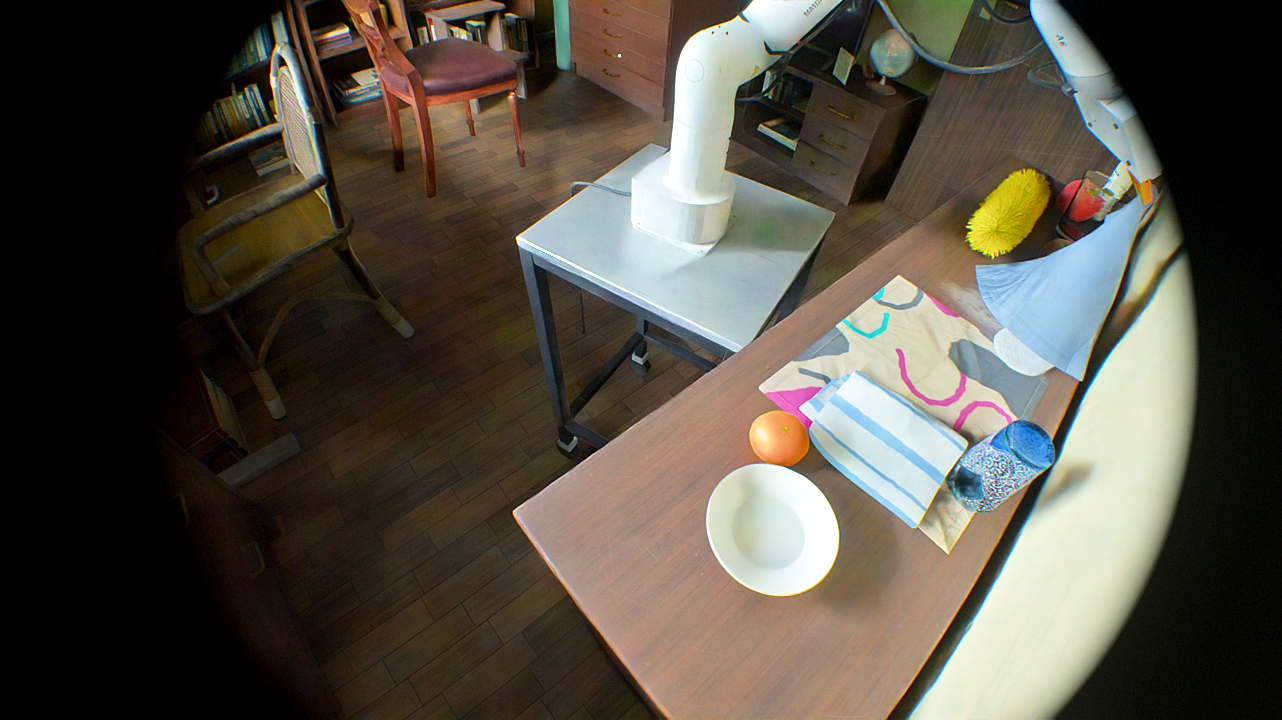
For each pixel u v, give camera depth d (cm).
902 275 61.7
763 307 63.1
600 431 132.7
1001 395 49.8
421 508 114.2
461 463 122.9
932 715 28.6
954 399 48.9
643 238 70.3
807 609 34.8
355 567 103.2
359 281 124.9
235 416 122.9
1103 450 37.0
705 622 33.7
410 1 224.3
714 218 67.0
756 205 78.7
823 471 42.4
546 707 90.2
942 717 27.3
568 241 68.4
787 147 236.1
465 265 171.4
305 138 102.4
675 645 32.6
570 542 36.6
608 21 245.0
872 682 31.6
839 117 196.2
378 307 133.4
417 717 85.7
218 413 110.7
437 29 228.3
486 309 158.4
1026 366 52.5
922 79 196.6
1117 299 68.7
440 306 157.5
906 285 60.3
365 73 244.2
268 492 111.3
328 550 104.7
